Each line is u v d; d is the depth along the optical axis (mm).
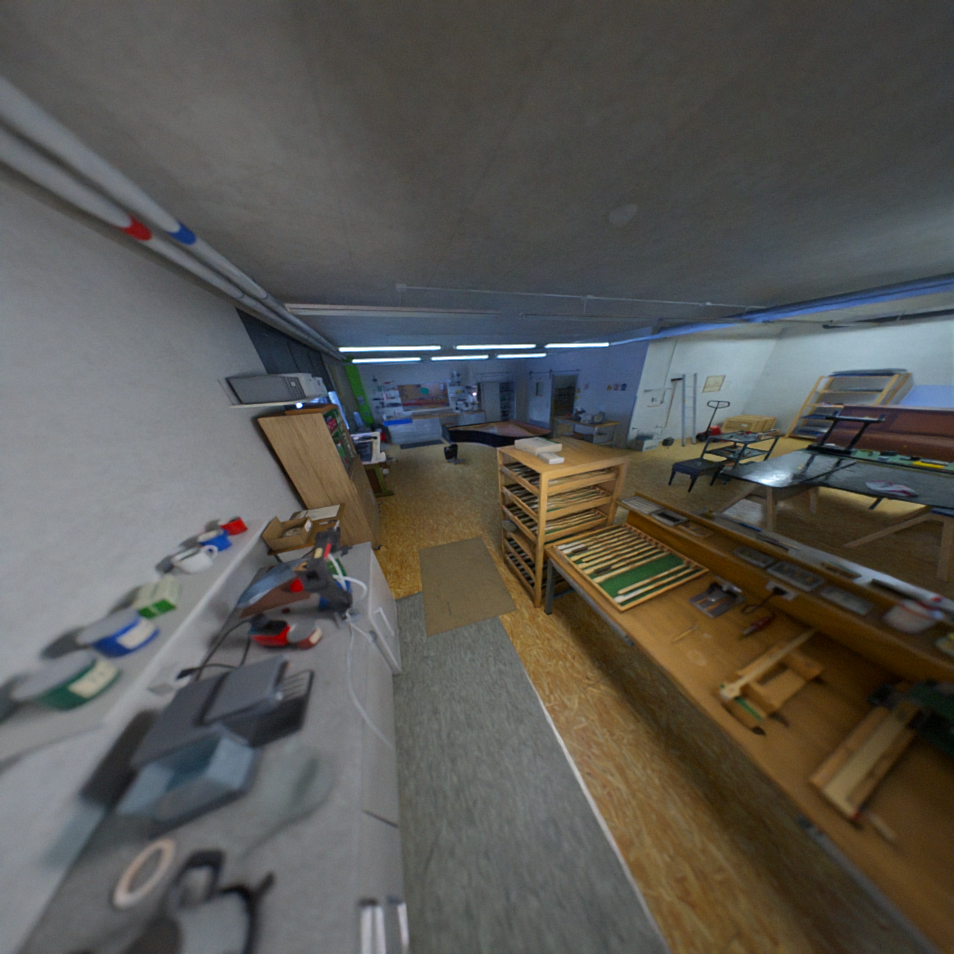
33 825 529
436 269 1584
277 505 1840
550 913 816
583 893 844
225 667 941
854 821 574
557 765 1122
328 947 462
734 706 751
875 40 555
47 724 517
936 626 741
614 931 784
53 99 576
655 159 840
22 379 703
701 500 3230
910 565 2065
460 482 4217
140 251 1200
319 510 2048
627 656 1530
